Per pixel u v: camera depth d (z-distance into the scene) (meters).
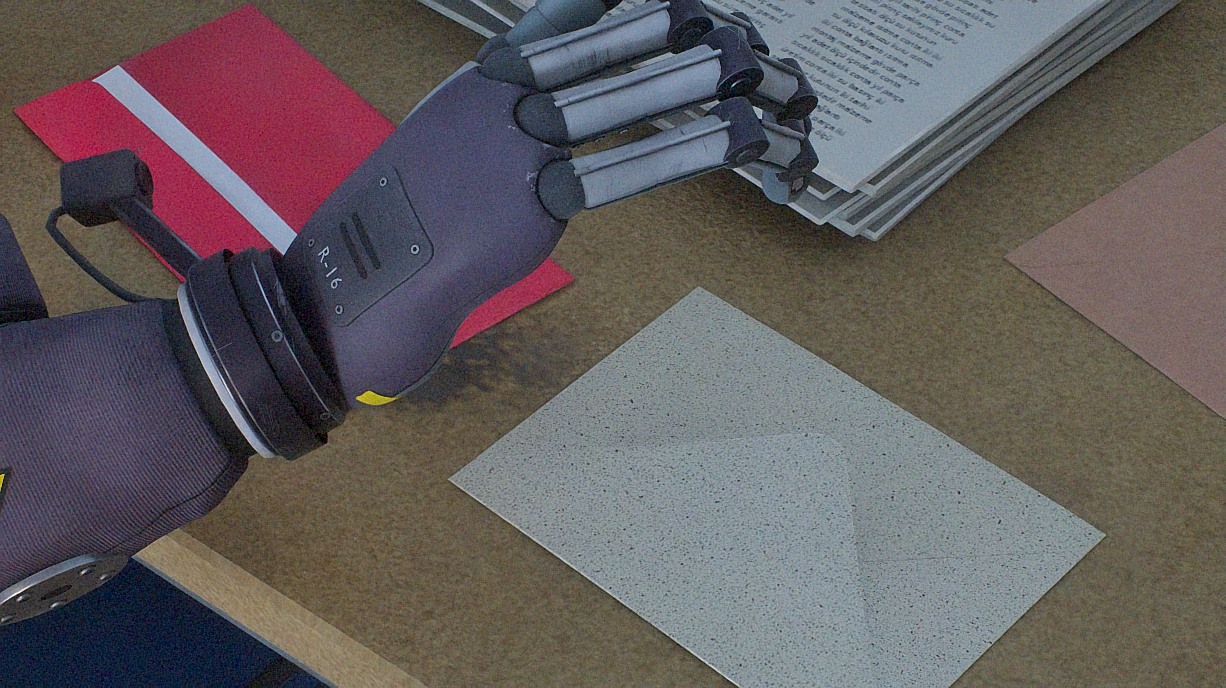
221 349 0.678
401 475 0.788
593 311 0.842
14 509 0.671
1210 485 0.774
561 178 0.664
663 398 0.809
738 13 0.725
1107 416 0.798
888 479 0.779
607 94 0.676
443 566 0.759
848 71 0.880
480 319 0.839
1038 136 0.904
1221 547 0.755
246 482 0.788
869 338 0.828
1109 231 0.862
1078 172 0.888
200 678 1.613
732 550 0.755
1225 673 0.720
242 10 0.975
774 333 0.830
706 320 0.835
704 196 0.885
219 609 0.826
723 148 0.678
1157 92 0.921
